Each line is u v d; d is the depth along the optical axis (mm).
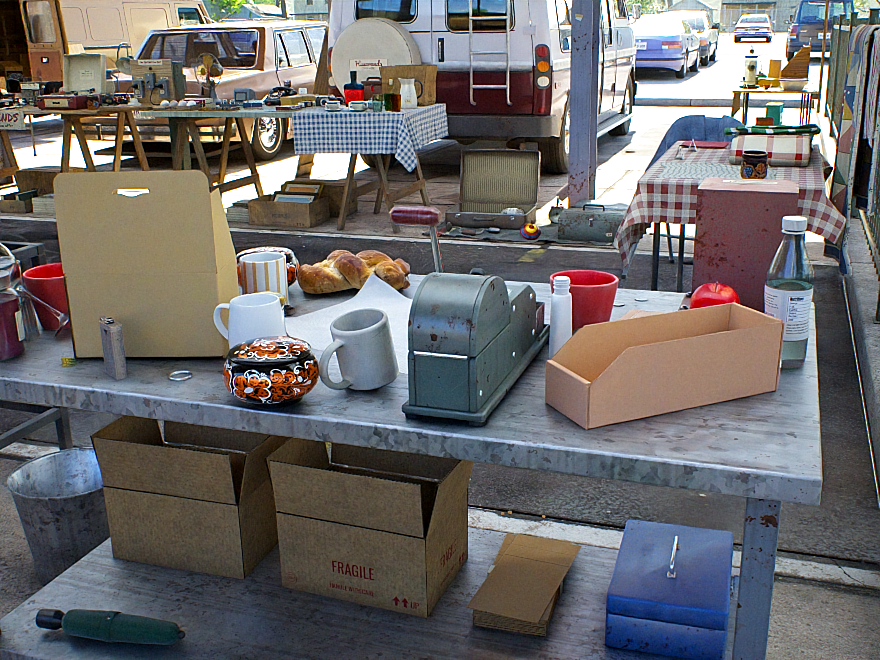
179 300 1466
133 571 1921
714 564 1718
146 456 1858
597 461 1153
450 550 1842
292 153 10336
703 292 1555
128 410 1371
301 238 6136
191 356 1494
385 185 6159
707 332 1379
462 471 1807
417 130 6119
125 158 10241
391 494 1694
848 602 2198
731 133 3756
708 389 1274
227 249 1525
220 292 1472
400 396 1334
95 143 11713
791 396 1306
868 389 3304
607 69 9703
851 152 3326
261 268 1704
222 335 1483
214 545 1884
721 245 1622
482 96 7799
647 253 5565
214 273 1452
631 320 1321
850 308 4412
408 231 6286
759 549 1160
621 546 1785
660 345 1219
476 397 1213
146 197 1423
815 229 3183
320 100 6501
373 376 1341
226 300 1508
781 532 2506
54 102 6804
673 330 1354
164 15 15002
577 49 6376
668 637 1620
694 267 1648
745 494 1104
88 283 1462
